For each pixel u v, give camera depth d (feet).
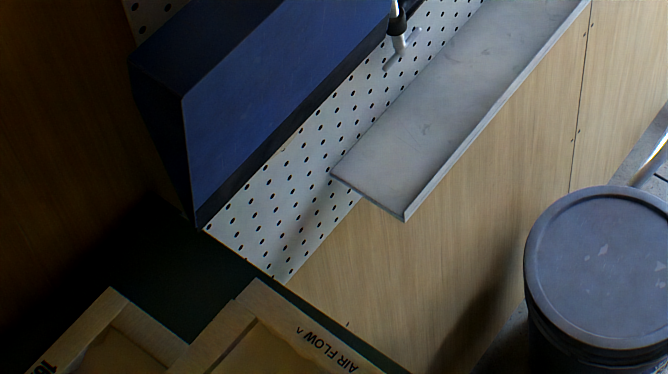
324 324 2.940
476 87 4.212
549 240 6.577
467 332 6.796
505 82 4.228
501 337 7.431
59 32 2.613
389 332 5.573
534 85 5.769
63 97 2.727
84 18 2.666
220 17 2.561
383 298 5.281
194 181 2.775
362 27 3.202
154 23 2.758
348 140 3.988
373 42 3.369
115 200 3.103
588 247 6.552
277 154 3.314
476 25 4.400
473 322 6.809
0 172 2.652
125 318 2.807
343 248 4.613
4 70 2.514
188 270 3.030
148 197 3.170
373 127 4.091
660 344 6.192
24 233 2.828
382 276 5.140
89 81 2.784
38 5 2.516
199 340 2.644
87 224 3.040
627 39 6.898
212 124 2.665
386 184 3.941
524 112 5.827
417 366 6.235
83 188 2.955
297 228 3.955
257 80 2.750
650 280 6.426
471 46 4.334
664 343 6.208
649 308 6.317
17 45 2.515
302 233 4.008
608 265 6.481
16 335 2.902
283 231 3.872
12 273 2.857
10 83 2.549
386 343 5.609
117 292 2.851
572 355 6.341
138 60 2.467
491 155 5.686
